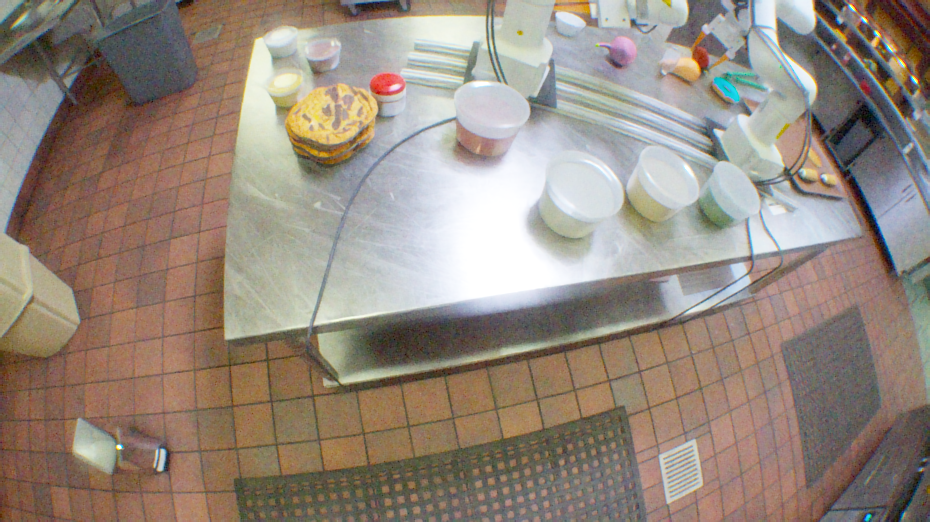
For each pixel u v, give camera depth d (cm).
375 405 132.3
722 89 73.3
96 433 93.3
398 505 119.7
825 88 198.8
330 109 54.2
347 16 221.1
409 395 134.0
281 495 118.5
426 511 119.4
